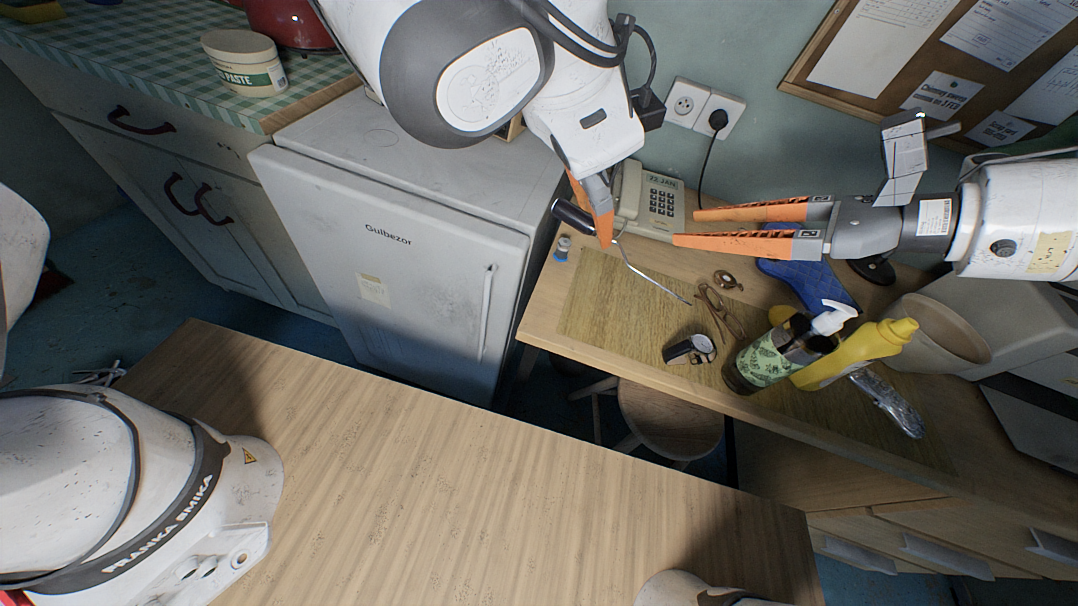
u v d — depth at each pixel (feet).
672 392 1.874
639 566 1.403
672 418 2.802
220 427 1.391
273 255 3.131
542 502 1.469
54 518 0.650
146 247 4.305
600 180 1.138
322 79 2.287
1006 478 1.927
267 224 2.779
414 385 3.965
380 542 1.280
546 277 2.117
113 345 3.570
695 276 2.418
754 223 3.018
